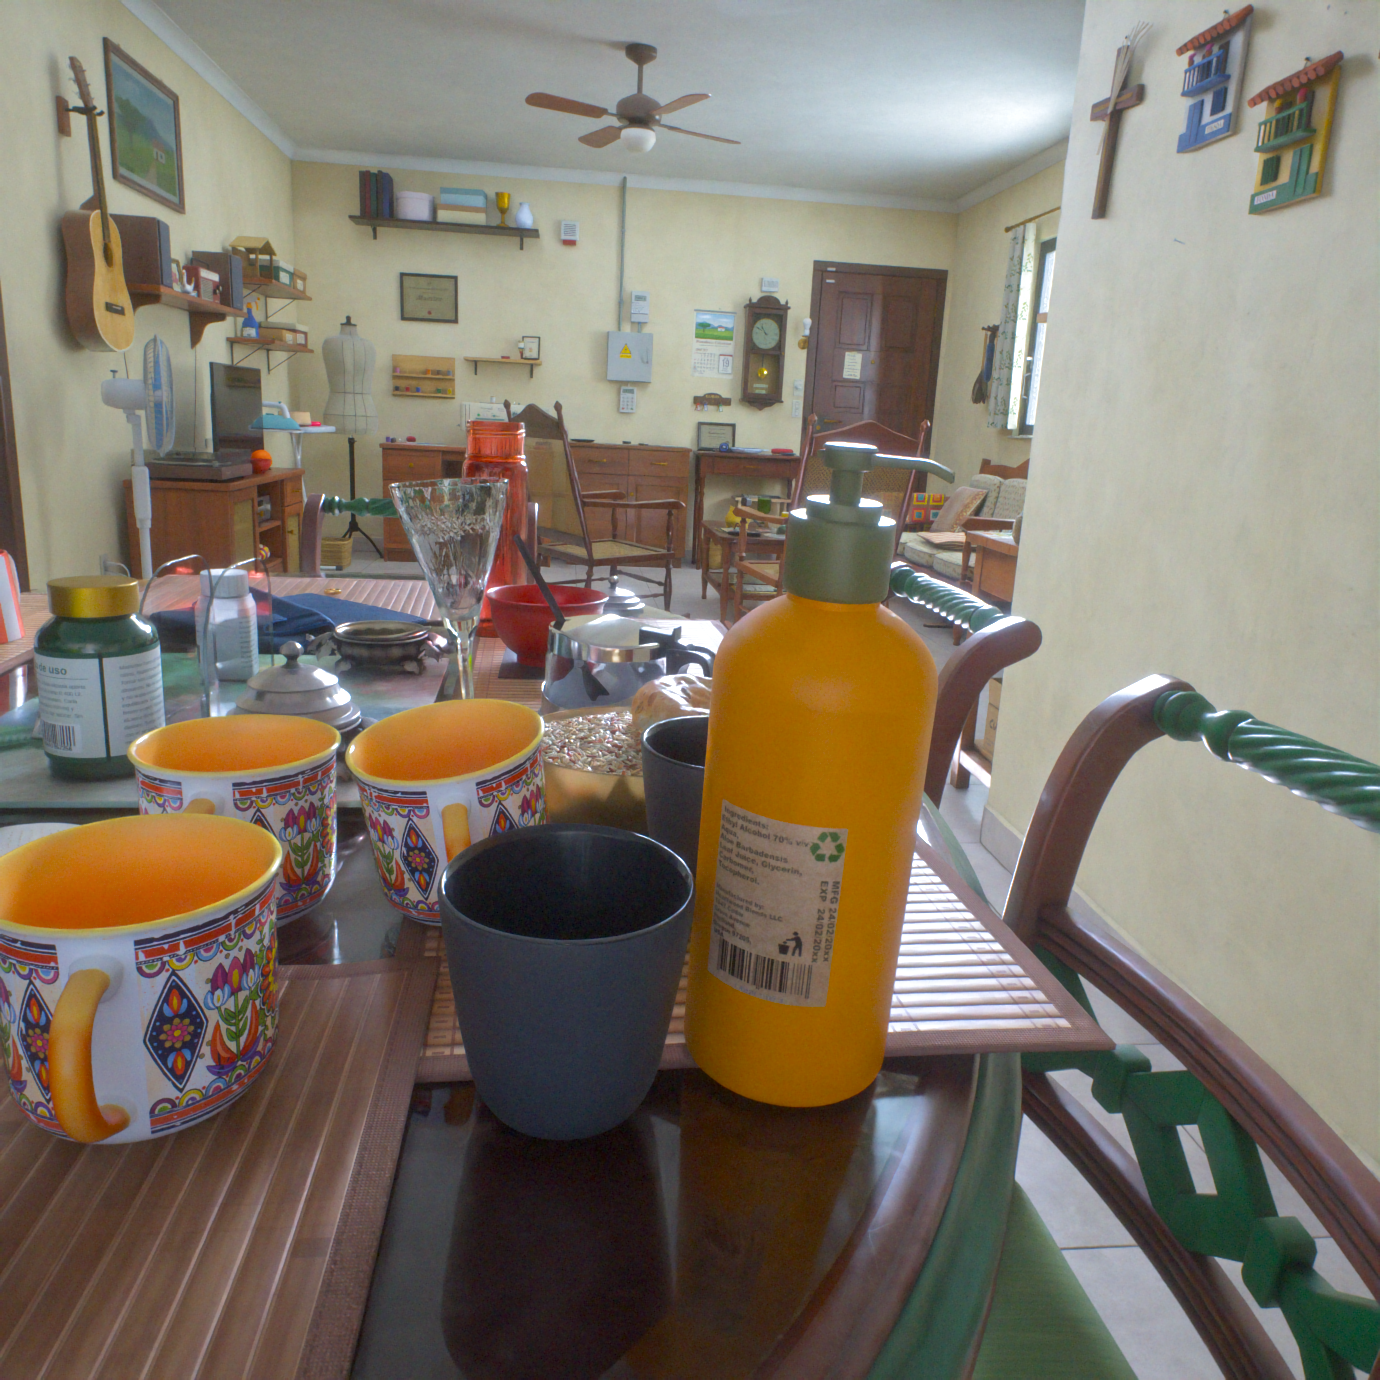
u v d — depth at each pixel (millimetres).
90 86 3946
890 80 4837
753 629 357
